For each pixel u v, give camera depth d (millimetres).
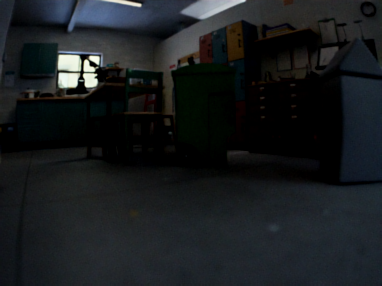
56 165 1927
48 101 3488
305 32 2254
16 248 472
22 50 3450
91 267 464
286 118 2344
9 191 997
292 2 2470
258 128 2631
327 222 666
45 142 3562
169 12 4007
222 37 3098
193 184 1296
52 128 3576
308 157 2195
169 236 660
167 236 660
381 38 1654
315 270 421
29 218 695
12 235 539
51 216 747
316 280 384
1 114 3339
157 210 884
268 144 2536
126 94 1947
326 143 1291
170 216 823
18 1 2450
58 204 889
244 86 2887
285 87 2314
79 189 1154
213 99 1866
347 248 480
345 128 1058
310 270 426
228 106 1860
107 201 977
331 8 2061
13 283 326
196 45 4097
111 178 1446
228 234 664
